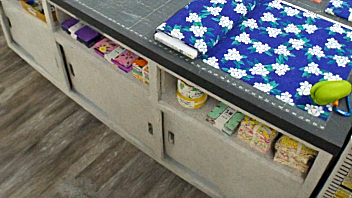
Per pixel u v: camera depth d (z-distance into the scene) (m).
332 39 1.422
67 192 1.758
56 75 2.266
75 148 2.004
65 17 1.991
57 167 1.887
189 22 1.433
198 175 1.734
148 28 1.487
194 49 1.327
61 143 2.028
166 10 1.594
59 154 1.962
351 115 1.094
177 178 1.861
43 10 2.054
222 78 1.252
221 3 1.547
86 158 1.951
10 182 1.775
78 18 1.668
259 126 1.304
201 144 1.578
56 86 2.418
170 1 1.653
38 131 2.090
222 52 1.365
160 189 1.802
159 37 1.384
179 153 1.747
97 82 1.955
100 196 1.753
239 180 1.488
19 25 2.371
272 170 1.269
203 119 1.470
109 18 1.541
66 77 2.136
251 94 1.188
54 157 1.942
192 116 1.483
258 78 1.249
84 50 1.824
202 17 1.462
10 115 2.179
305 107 1.131
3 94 2.327
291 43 1.405
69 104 2.288
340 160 1.075
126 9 1.598
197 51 1.319
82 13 1.588
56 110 2.240
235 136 1.395
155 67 1.440
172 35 1.375
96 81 1.958
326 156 1.069
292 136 1.129
